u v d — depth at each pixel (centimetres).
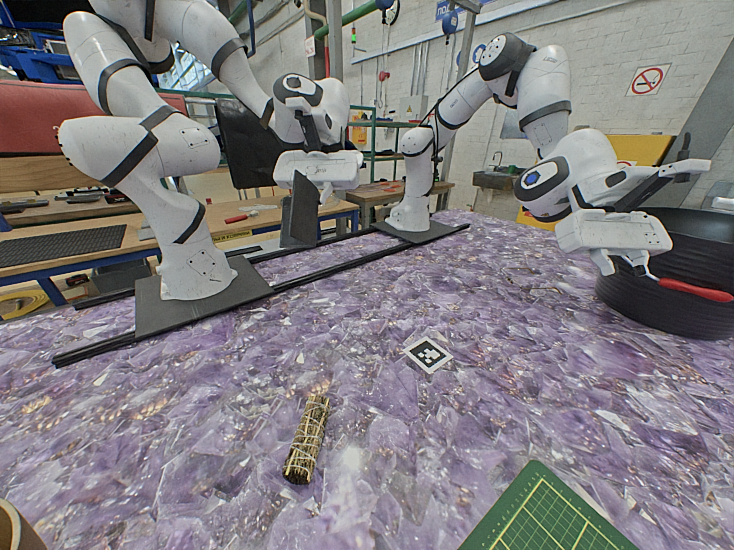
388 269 83.7
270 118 63.7
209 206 163.3
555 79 57.6
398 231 108.7
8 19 332.3
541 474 33.2
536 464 34.2
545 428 38.7
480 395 43.5
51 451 35.2
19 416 39.4
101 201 163.5
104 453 35.0
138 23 53.2
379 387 44.6
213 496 31.0
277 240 290.3
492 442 36.8
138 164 47.4
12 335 54.9
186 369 47.6
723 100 179.0
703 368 49.1
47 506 30.0
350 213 170.1
